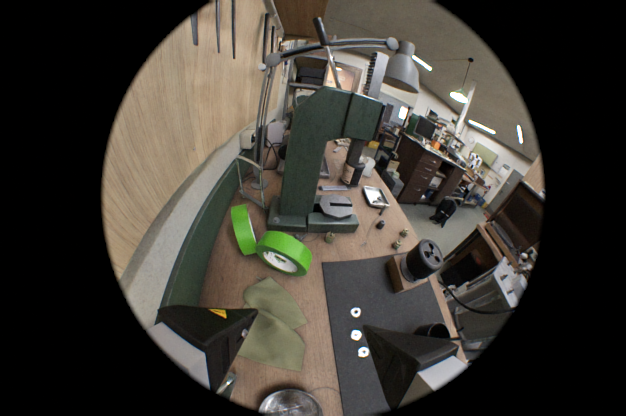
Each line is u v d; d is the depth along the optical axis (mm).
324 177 615
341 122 242
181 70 84
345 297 265
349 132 249
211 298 187
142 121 59
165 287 102
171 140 119
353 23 1103
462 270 817
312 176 315
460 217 2137
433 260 229
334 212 390
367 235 423
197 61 103
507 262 293
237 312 51
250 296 201
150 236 96
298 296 254
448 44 681
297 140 257
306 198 354
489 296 250
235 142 422
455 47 649
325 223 376
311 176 314
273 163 647
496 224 571
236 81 264
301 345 164
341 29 1364
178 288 122
